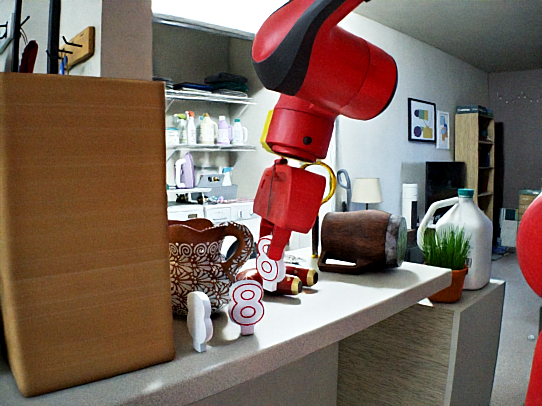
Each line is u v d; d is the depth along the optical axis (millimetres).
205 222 736
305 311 702
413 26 3942
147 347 501
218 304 659
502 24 3630
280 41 444
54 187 424
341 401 1222
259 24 2901
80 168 440
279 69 454
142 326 496
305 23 426
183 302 640
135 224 483
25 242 408
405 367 1059
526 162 5556
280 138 571
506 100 5684
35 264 416
